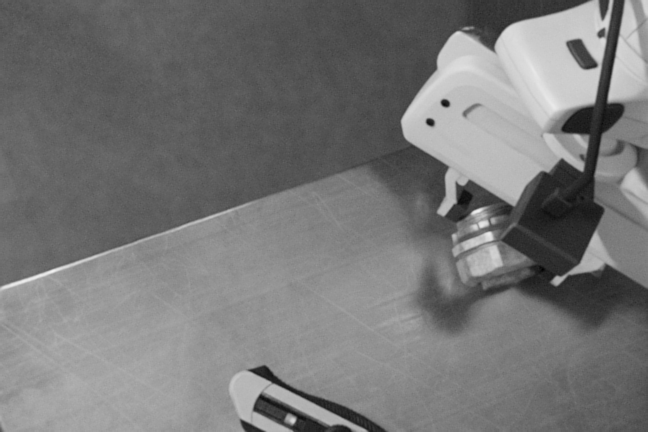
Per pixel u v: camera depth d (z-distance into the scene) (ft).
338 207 2.395
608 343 2.390
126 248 2.329
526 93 1.803
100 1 5.477
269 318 2.327
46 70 5.371
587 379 2.368
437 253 2.395
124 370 2.273
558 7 5.679
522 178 2.123
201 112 5.405
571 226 1.895
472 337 2.362
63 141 5.303
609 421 2.353
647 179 2.003
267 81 5.475
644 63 1.789
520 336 2.373
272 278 2.346
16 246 5.170
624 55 1.809
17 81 5.345
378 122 5.487
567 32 1.851
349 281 2.362
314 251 2.368
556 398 2.352
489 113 2.068
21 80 5.348
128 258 2.324
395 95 5.528
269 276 2.346
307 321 2.333
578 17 1.877
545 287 2.403
